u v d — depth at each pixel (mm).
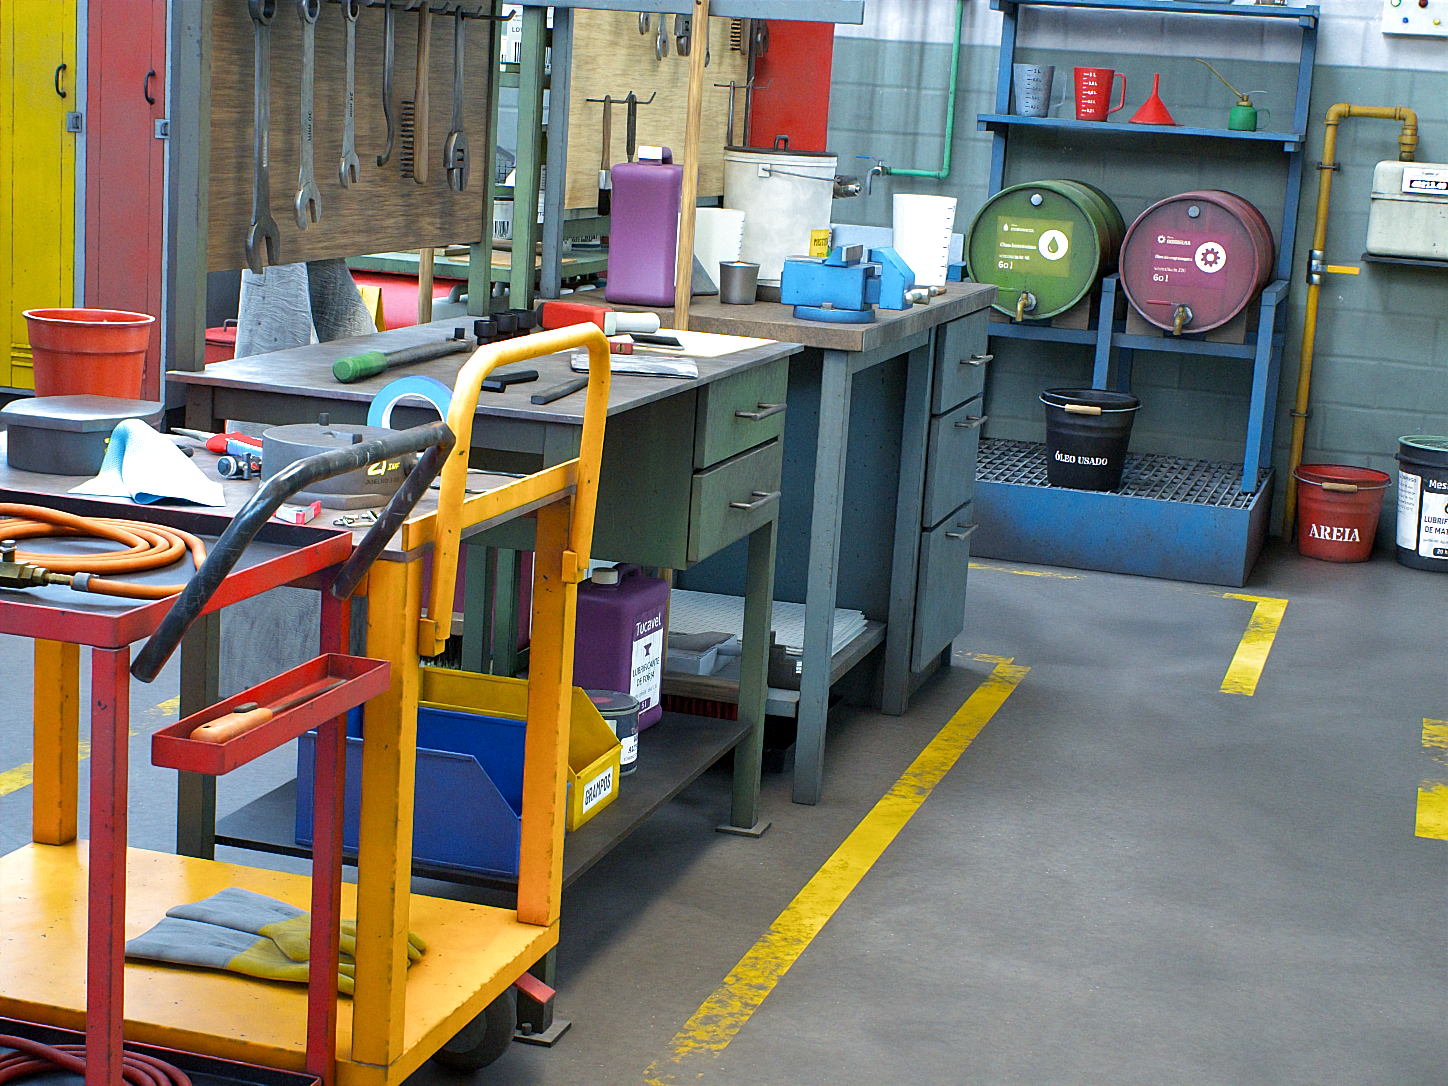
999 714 5196
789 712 4433
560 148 4392
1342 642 6131
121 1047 2221
